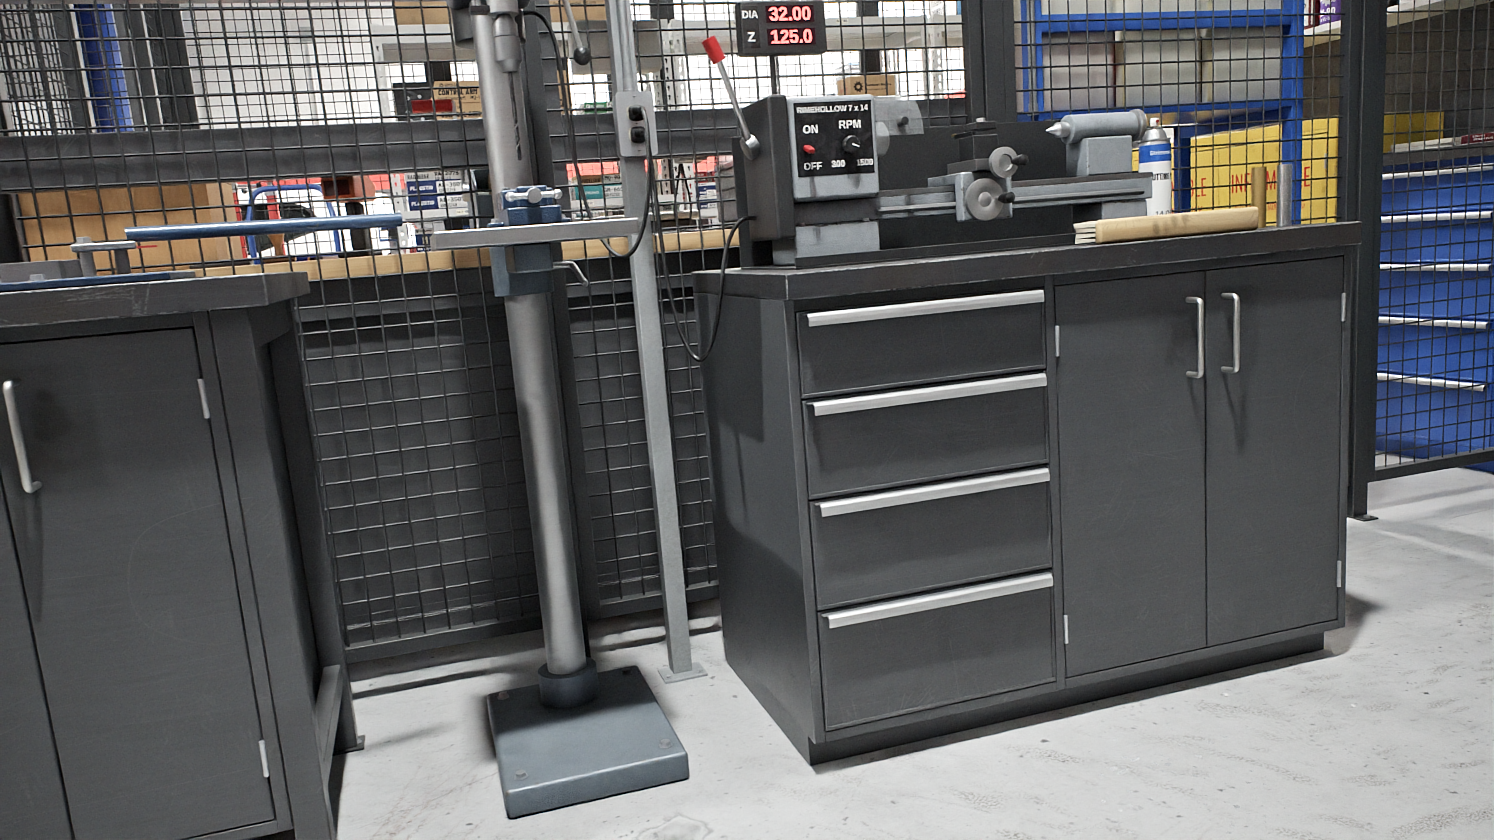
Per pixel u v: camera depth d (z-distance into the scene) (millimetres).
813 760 1801
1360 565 2560
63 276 1453
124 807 1408
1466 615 2218
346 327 2216
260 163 2092
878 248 1882
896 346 1689
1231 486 1926
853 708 1759
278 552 1419
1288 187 1939
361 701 2223
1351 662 2039
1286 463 1955
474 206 2347
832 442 1680
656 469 2145
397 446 2280
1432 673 1968
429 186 4504
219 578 1402
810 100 1792
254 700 1438
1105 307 1794
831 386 1666
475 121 2199
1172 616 1928
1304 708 1871
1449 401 3340
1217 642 1967
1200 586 1937
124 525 1360
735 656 2191
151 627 1387
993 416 1760
